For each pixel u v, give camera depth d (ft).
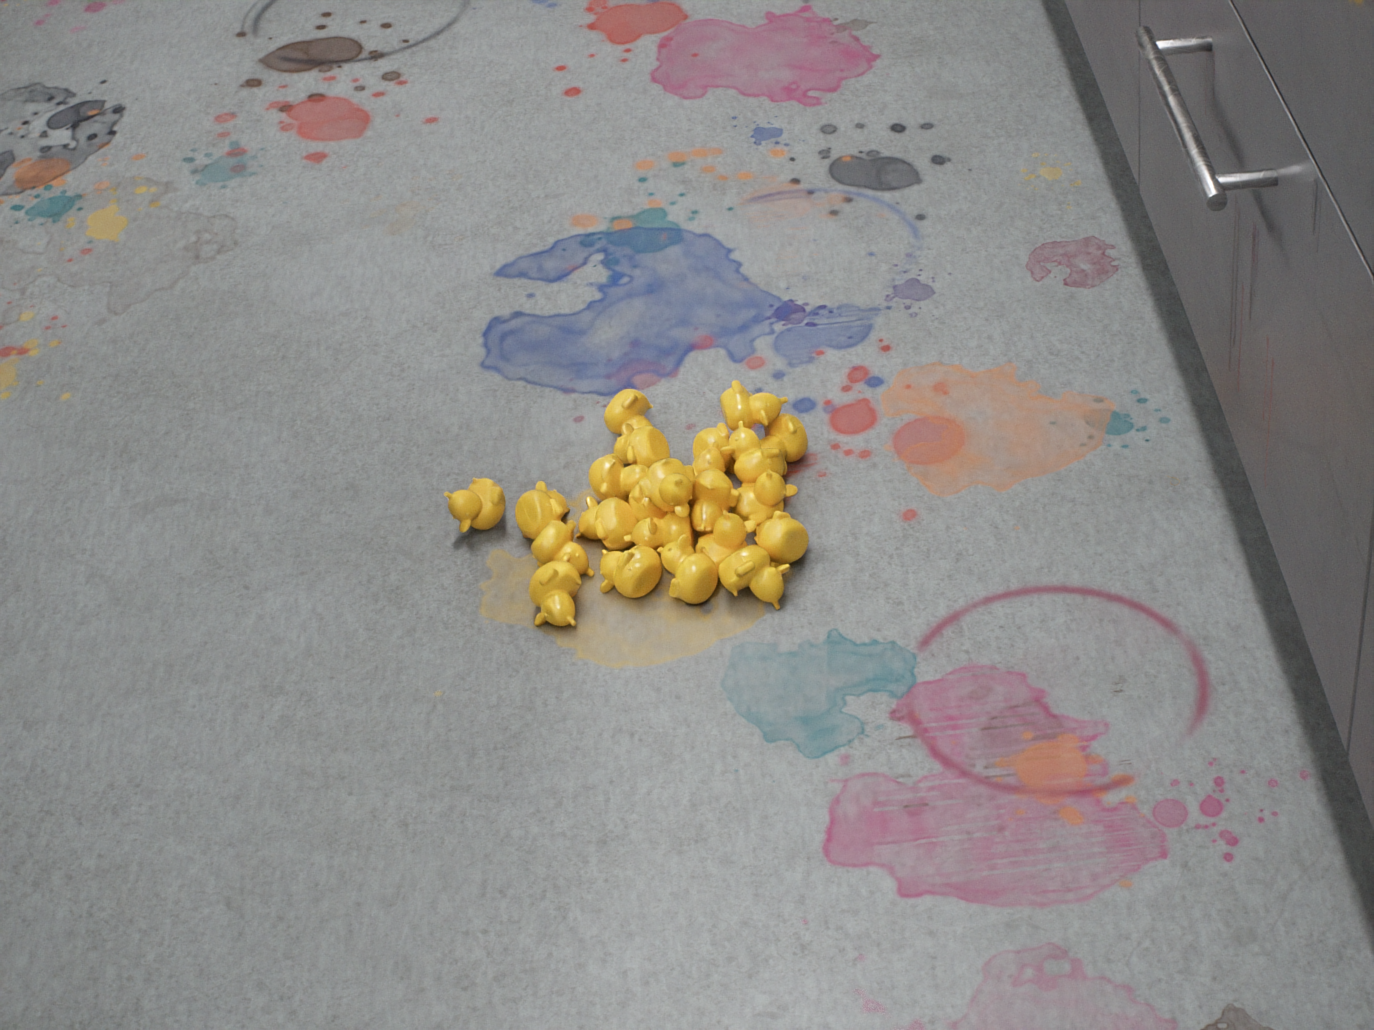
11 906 4.787
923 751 4.860
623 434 5.770
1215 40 4.472
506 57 7.525
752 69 7.273
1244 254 4.449
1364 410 3.677
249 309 6.504
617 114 7.139
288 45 7.785
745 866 4.664
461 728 5.073
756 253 6.431
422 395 6.077
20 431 6.163
